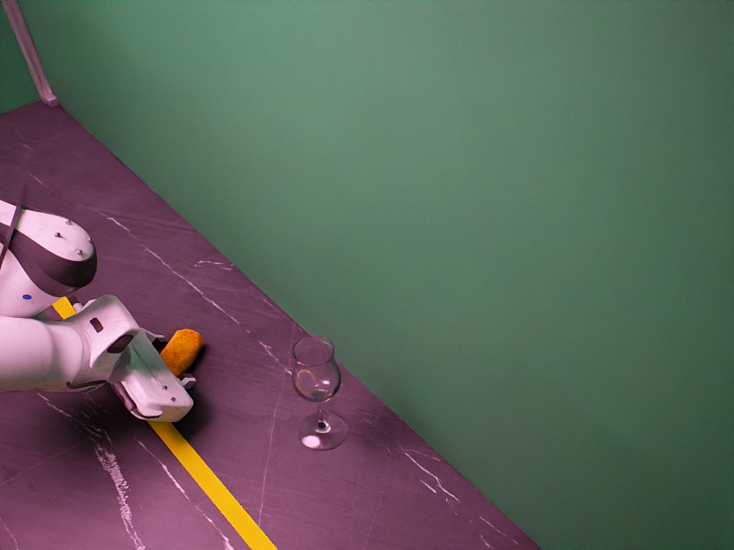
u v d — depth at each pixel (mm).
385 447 1021
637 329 588
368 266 884
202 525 950
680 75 445
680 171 480
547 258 626
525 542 928
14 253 825
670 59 444
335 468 1001
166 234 1310
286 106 834
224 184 1100
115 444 1030
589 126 518
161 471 1002
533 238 627
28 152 1474
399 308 880
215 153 1064
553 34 501
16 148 1483
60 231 852
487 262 695
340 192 842
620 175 520
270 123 885
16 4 1429
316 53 732
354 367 1084
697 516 652
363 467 1001
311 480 990
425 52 609
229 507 965
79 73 1362
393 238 805
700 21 418
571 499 804
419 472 995
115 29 1110
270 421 1051
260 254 1137
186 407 989
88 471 1003
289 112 836
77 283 863
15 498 979
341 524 948
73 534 944
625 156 508
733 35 408
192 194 1233
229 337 1154
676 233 509
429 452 1015
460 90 600
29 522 956
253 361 1122
